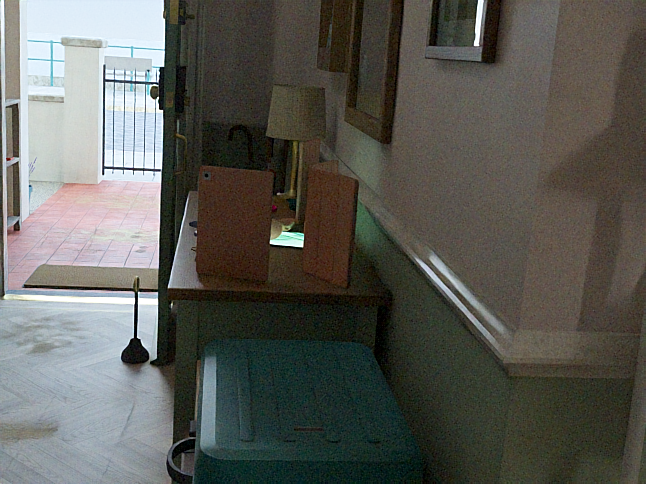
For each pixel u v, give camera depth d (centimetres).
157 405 311.7
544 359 109.5
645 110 106.0
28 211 614.9
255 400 145.0
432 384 152.3
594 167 107.0
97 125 757.2
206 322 188.1
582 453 116.2
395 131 193.1
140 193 738.3
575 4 102.0
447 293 136.2
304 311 190.1
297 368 161.0
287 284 190.8
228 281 189.8
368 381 157.0
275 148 420.4
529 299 110.1
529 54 111.1
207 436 131.2
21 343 364.1
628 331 112.8
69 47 739.4
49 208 648.3
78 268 481.9
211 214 191.2
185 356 187.9
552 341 110.8
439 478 145.2
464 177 137.9
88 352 359.1
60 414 298.8
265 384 152.2
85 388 322.3
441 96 154.3
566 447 115.7
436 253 151.9
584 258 109.7
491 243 123.1
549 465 116.0
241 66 409.5
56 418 295.4
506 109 119.1
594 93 104.8
